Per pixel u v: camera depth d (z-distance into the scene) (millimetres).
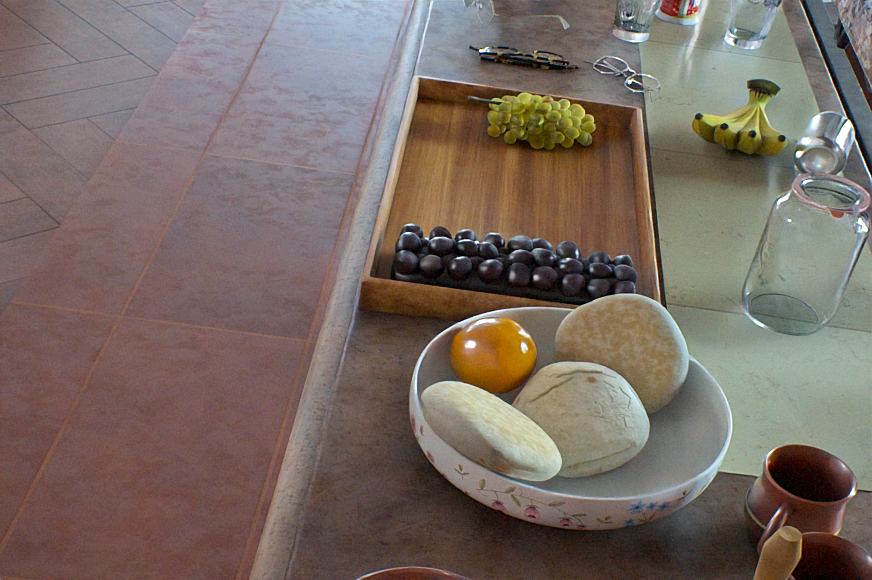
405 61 2099
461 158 1618
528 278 1331
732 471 1201
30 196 2484
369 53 3252
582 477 1153
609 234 1515
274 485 1927
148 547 1790
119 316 2213
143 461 1929
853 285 1511
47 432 1951
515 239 1381
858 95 2011
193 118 2837
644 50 2011
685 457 1189
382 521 1083
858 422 1291
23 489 1847
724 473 1198
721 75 1973
